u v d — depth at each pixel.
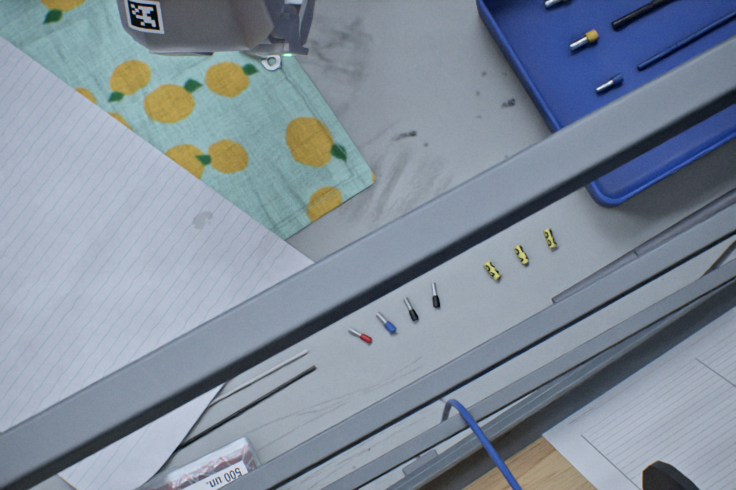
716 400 1.004
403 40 1.132
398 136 1.120
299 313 0.229
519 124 1.121
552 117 1.079
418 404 0.467
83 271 1.102
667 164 1.111
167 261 1.104
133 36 0.941
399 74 1.128
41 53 1.131
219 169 1.116
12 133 1.120
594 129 0.233
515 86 1.126
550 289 1.101
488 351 0.469
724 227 0.475
